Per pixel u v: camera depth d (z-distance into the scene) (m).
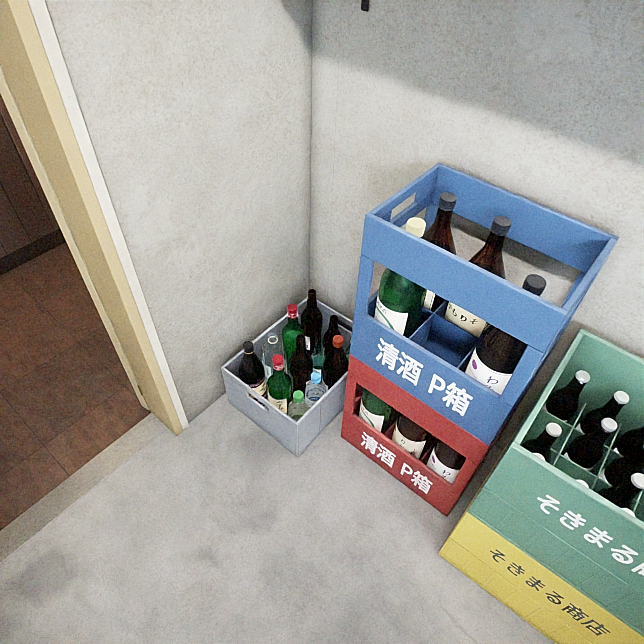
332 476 1.441
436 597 1.222
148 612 1.182
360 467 1.462
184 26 0.861
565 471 1.045
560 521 0.864
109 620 1.167
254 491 1.403
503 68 0.877
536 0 0.781
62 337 1.783
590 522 0.812
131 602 1.196
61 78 0.739
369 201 1.290
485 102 0.935
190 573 1.247
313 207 1.457
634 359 0.975
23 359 1.708
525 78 0.861
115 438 1.507
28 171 1.885
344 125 1.200
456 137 1.018
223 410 1.587
